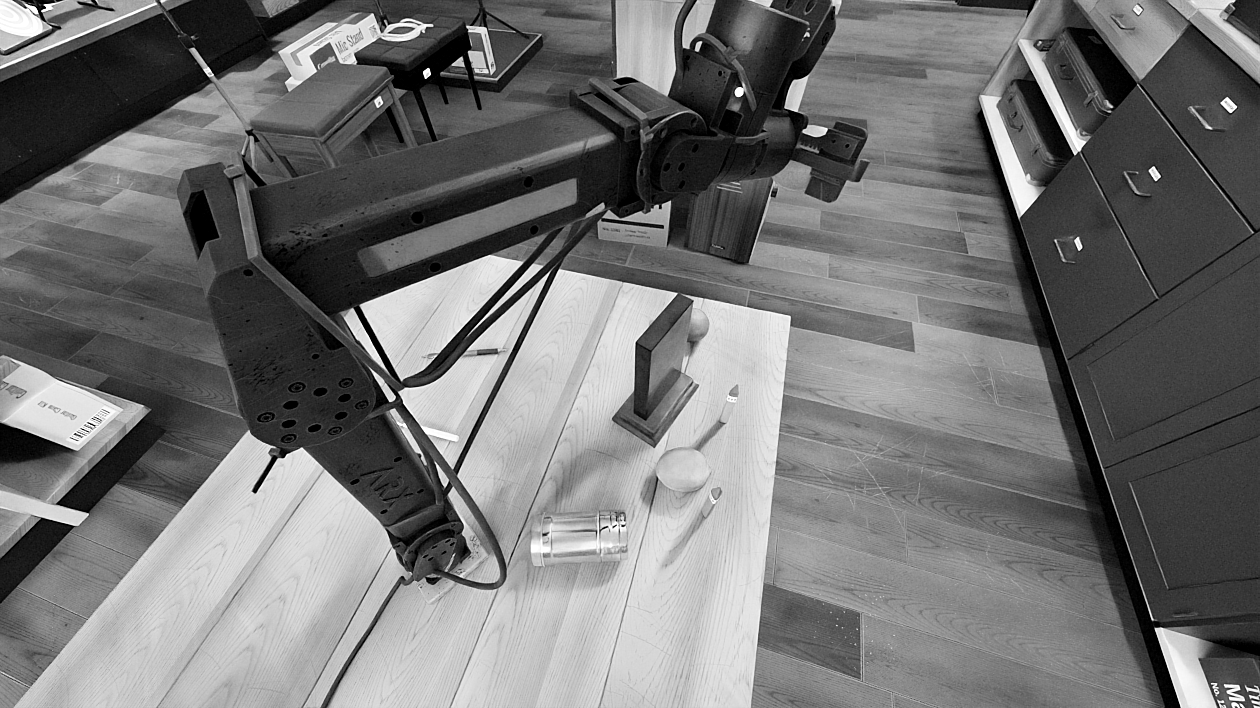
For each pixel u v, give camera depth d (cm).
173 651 49.0
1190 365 111.1
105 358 173.6
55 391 128.7
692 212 184.4
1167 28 140.6
